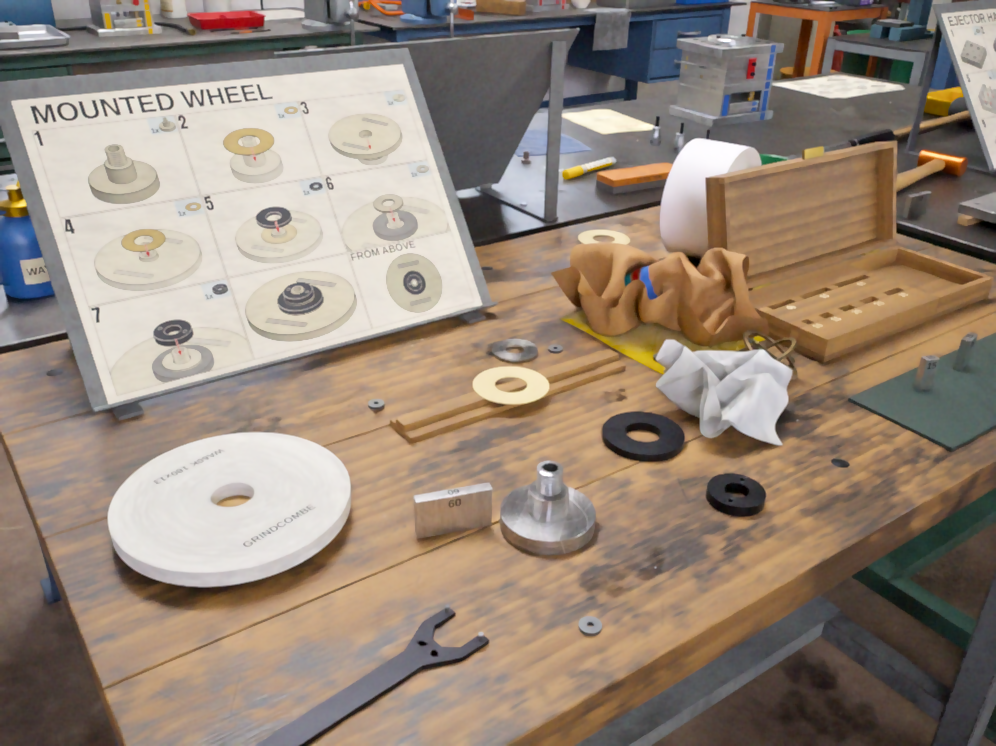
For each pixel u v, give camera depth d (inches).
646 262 40.48
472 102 49.78
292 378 35.51
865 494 29.24
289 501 26.74
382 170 39.65
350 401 33.99
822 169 44.25
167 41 105.01
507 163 57.21
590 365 36.02
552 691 21.78
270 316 35.98
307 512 26.28
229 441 29.58
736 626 24.75
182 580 24.07
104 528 27.01
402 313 38.86
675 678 23.89
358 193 38.87
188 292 34.57
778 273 42.45
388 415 33.13
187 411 33.13
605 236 50.97
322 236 37.69
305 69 38.73
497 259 47.47
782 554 26.48
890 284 42.36
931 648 66.96
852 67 167.13
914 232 53.59
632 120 81.05
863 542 27.46
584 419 33.12
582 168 61.66
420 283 39.55
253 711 21.09
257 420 32.65
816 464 30.74
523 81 50.36
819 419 33.41
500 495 28.84
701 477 29.93
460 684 21.92
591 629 23.46
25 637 66.36
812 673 64.60
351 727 20.74
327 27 115.46
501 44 46.62
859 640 58.96
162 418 32.66
